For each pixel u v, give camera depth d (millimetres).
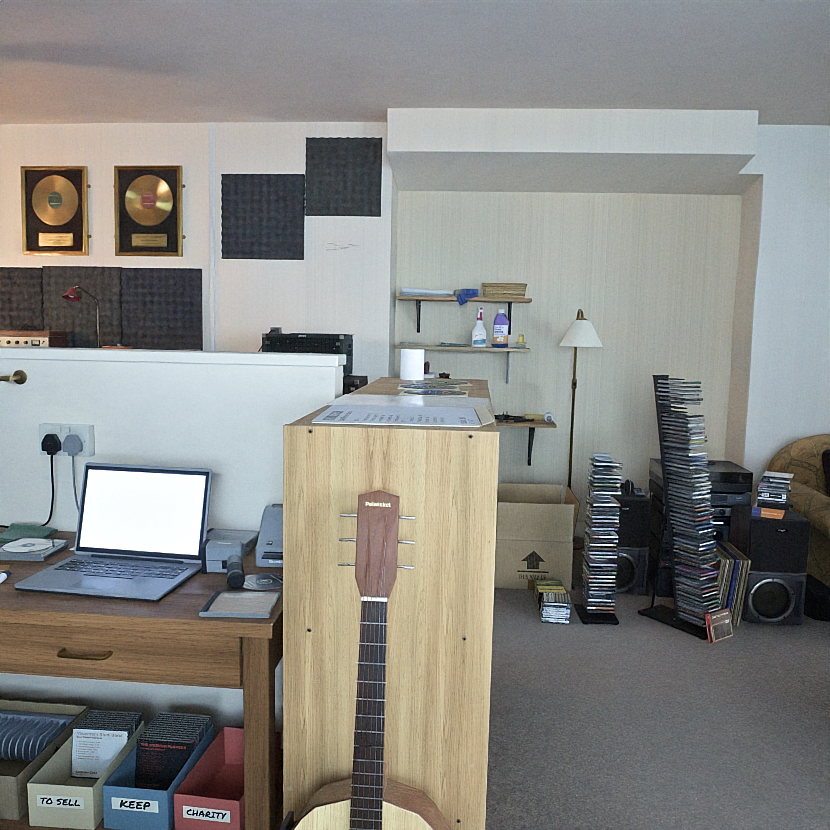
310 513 1379
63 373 2106
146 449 2111
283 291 4608
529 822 2057
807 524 3440
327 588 1392
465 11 2864
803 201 4317
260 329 4644
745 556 3513
